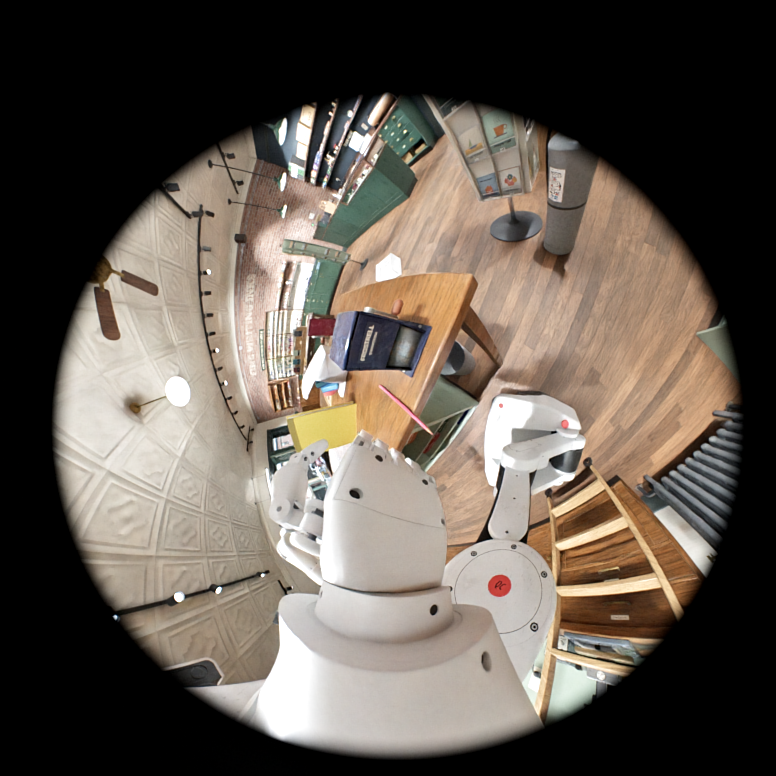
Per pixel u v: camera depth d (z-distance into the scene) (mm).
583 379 248
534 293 256
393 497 62
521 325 461
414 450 700
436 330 177
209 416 839
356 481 57
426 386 234
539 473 341
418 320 192
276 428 3914
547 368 443
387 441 362
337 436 447
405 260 743
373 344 154
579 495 215
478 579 61
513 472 280
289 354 3105
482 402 911
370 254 979
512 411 485
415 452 698
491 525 159
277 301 1546
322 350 351
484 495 1030
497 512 182
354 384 422
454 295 126
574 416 256
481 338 289
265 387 3174
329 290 2078
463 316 151
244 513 1113
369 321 125
